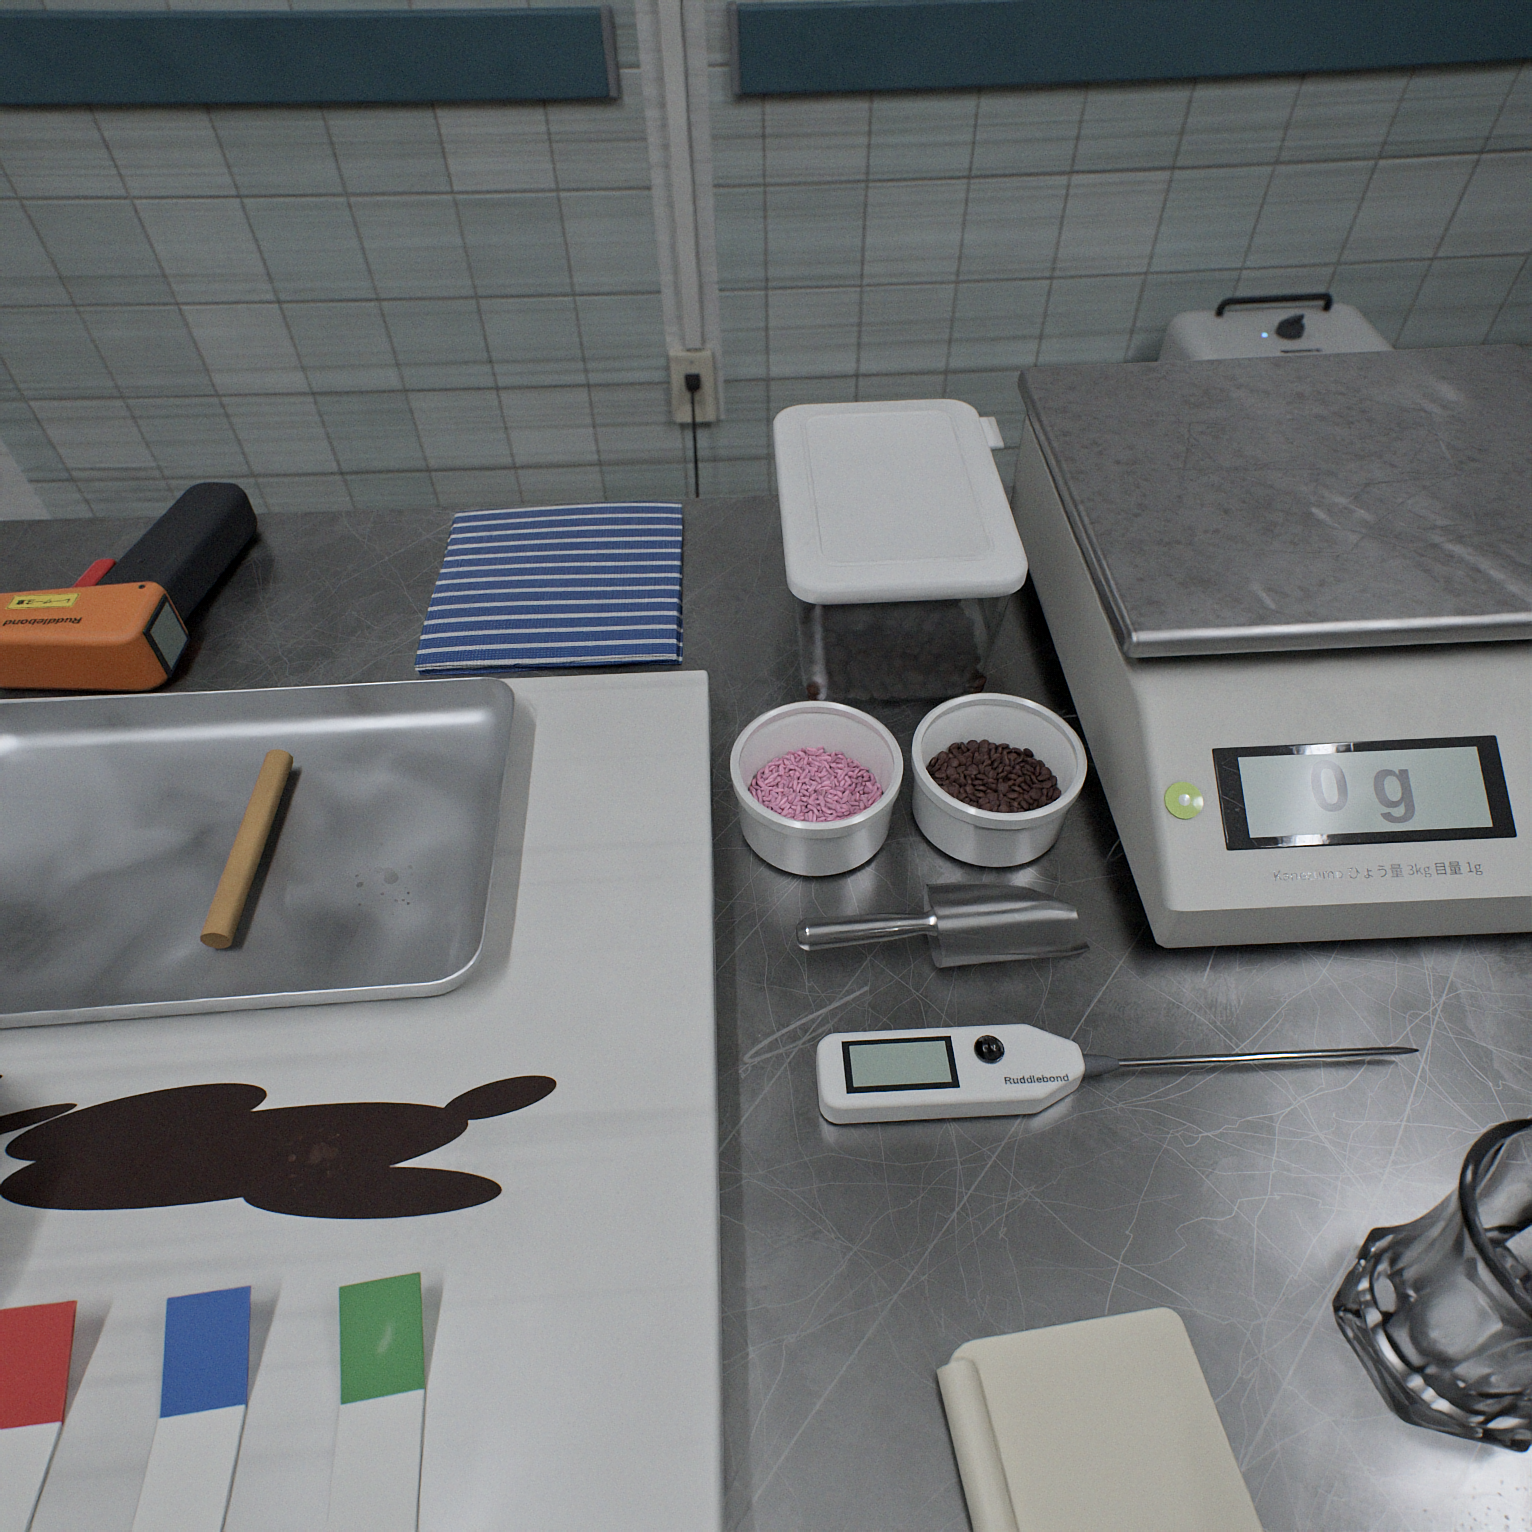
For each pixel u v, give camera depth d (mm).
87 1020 417
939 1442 353
